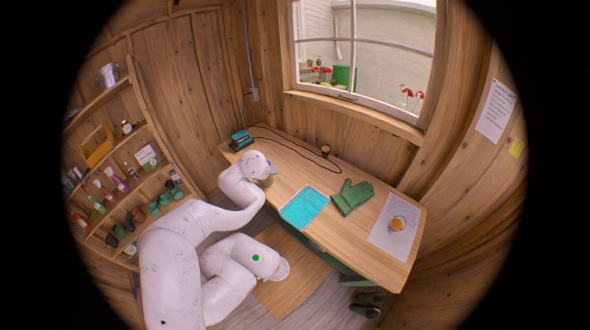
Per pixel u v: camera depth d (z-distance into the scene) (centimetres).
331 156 81.8
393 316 45.6
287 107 91.7
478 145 22.8
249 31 76.4
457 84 22.1
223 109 137.3
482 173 23.2
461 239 34.9
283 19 53.0
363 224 49.7
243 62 103.7
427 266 54.9
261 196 34.4
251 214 29.6
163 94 80.7
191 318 6.3
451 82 21.4
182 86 92.9
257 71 98.6
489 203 20.1
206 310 12.0
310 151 86.3
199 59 86.0
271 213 126.9
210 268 22.0
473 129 20.8
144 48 44.2
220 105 132.4
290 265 52.6
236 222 26.3
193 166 136.9
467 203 32.2
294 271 50.3
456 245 36.6
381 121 49.9
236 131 163.4
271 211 128.5
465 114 24.2
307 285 44.9
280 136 100.8
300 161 80.1
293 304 38.3
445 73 21.7
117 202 48.6
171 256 9.4
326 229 50.2
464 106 23.3
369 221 50.2
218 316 12.4
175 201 98.4
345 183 63.7
